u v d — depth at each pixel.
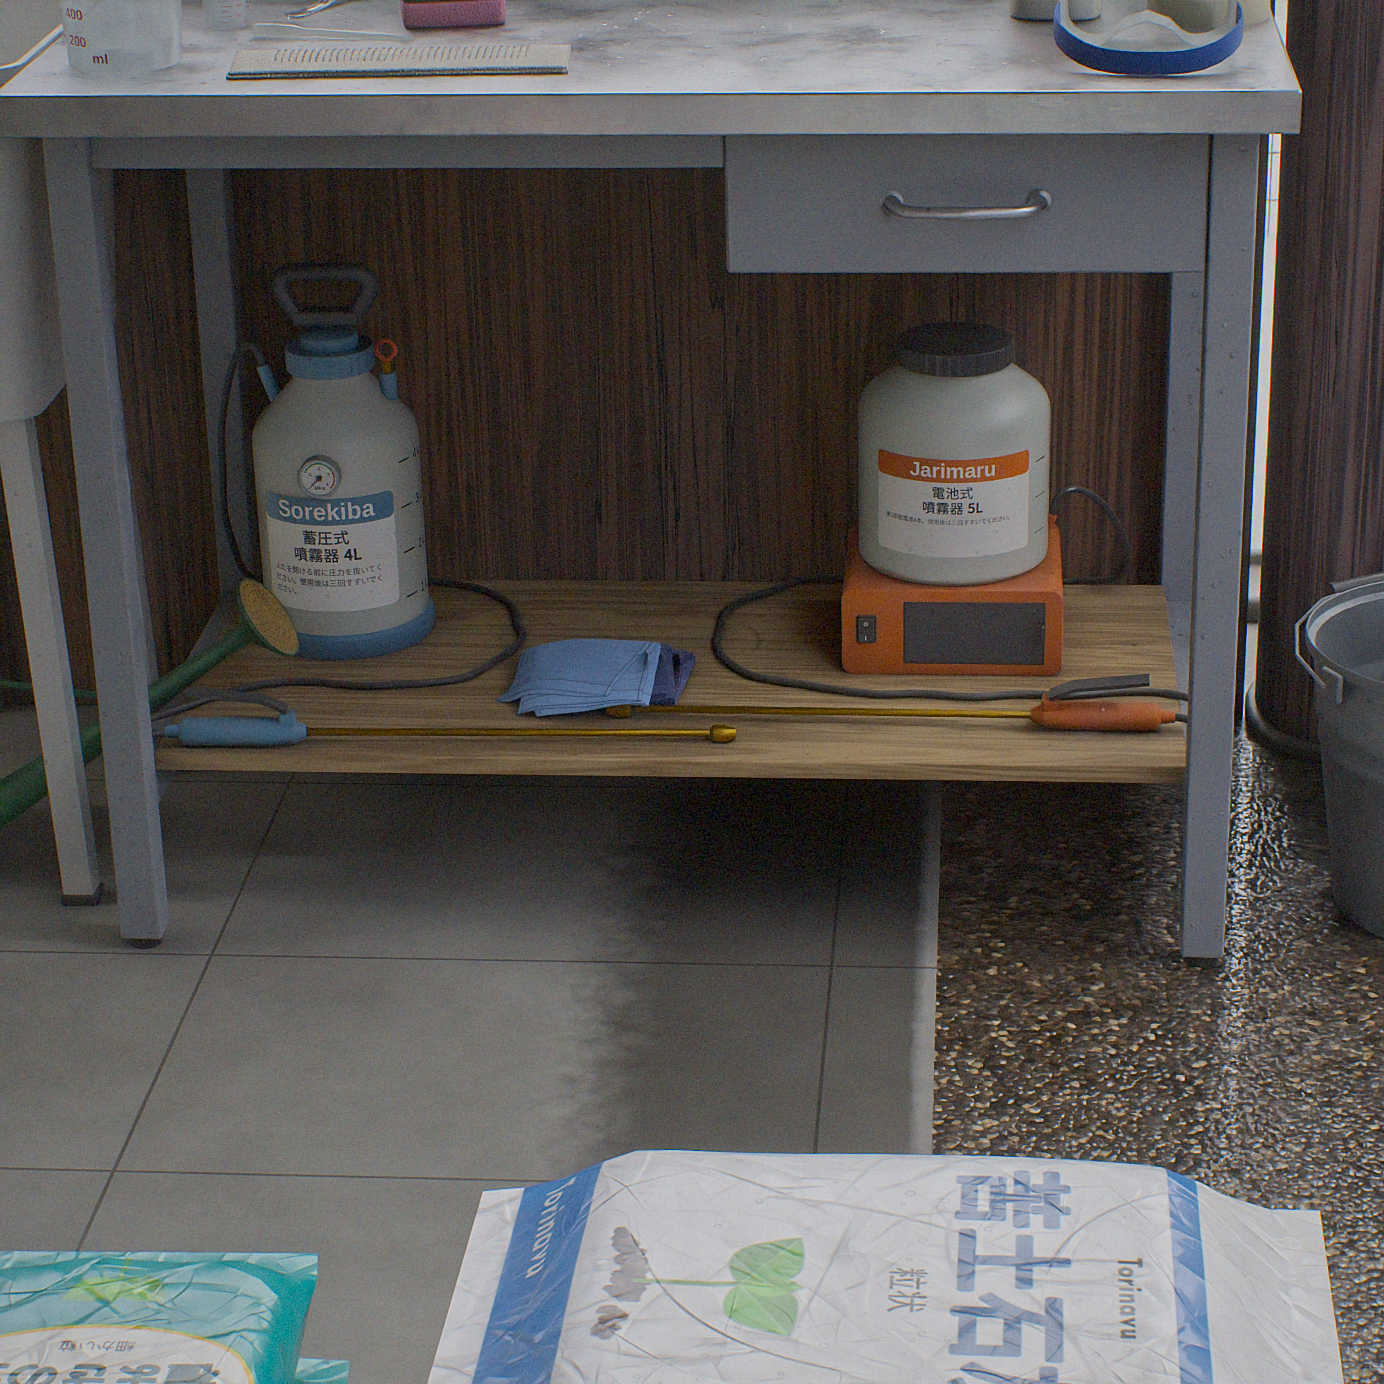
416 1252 2.768
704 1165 2.050
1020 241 2.934
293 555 3.422
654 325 3.606
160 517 3.740
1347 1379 2.574
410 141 2.949
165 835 3.516
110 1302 2.034
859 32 3.067
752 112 2.864
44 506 3.229
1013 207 2.883
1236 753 3.646
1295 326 3.480
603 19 3.144
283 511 3.409
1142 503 3.640
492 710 3.325
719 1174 2.040
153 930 3.266
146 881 3.246
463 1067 3.050
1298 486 3.531
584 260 3.585
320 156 2.961
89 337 3.034
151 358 3.667
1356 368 3.445
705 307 3.594
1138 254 2.930
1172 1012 3.115
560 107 2.876
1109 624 3.496
